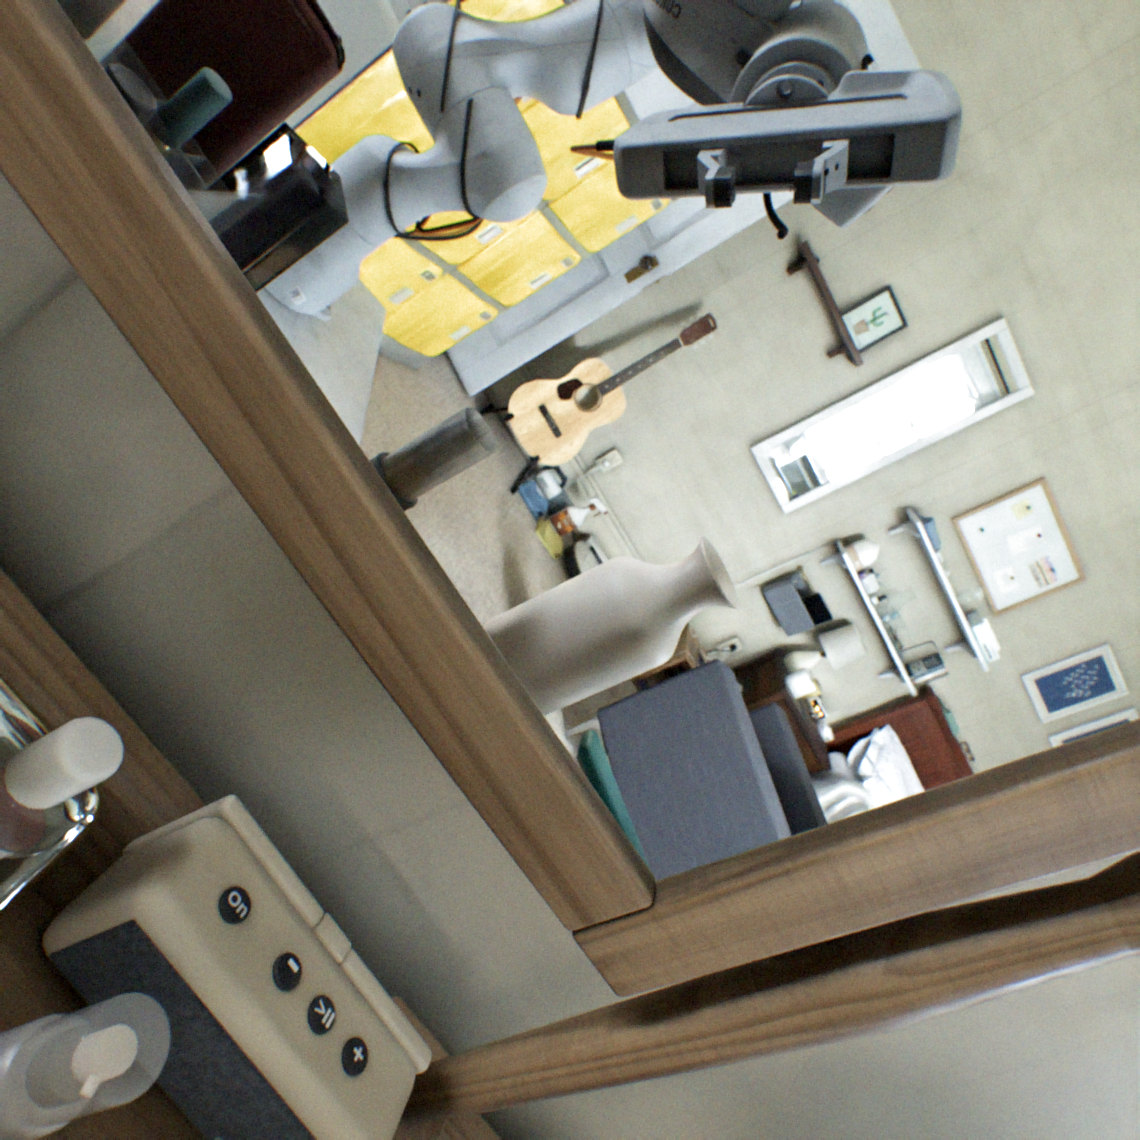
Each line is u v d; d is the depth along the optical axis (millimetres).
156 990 298
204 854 316
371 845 444
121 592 399
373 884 456
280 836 452
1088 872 379
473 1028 495
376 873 452
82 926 299
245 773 437
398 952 477
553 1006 475
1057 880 383
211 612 396
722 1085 481
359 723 410
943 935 313
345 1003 343
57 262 334
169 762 404
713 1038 340
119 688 426
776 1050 334
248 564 381
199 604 395
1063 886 308
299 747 423
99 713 381
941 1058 444
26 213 327
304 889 352
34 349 352
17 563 402
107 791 367
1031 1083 441
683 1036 346
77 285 337
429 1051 374
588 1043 366
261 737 424
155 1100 327
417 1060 366
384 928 470
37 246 332
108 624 409
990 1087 447
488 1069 387
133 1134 315
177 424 356
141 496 374
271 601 387
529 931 452
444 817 427
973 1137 466
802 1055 460
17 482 382
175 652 410
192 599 394
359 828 440
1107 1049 422
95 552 392
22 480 381
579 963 457
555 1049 374
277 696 411
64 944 303
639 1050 354
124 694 427
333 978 344
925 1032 438
